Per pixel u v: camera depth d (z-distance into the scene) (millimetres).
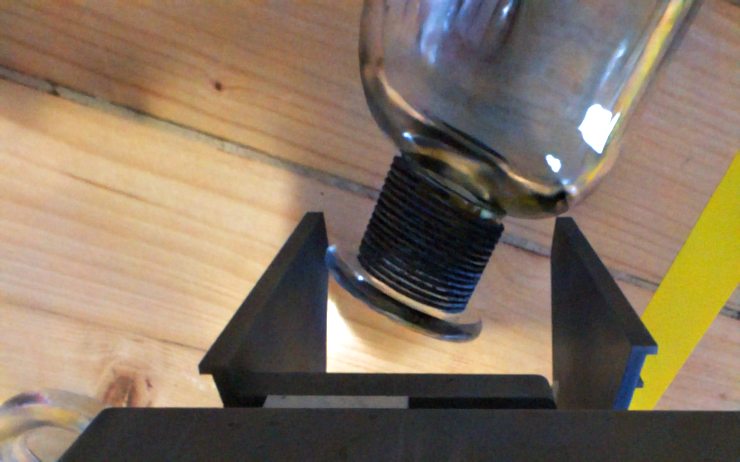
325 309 133
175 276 173
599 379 96
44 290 175
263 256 170
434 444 62
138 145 148
